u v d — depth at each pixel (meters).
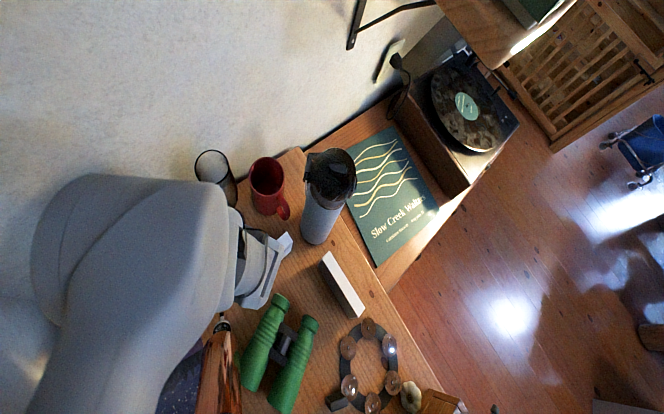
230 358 0.373
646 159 2.409
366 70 0.709
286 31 0.414
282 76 0.481
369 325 0.574
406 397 0.529
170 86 0.339
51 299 0.100
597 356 1.702
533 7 0.237
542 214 2.028
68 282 0.100
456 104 0.816
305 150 0.789
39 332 0.407
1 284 0.363
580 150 2.537
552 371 1.555
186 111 0.383
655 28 2.125
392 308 0.612
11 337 0.360
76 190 0.109
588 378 1.618
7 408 0.313
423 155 0.853
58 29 0.228
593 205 2.282
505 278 1.691
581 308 1.807
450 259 1.609
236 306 0.513
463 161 0.772
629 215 2.405
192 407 0.440
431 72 0.881
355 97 0.781
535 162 2.238
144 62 0.296
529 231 1.915
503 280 1.680
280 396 0.440
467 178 0.756
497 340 1.512
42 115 0.263
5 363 0.336
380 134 0.851
